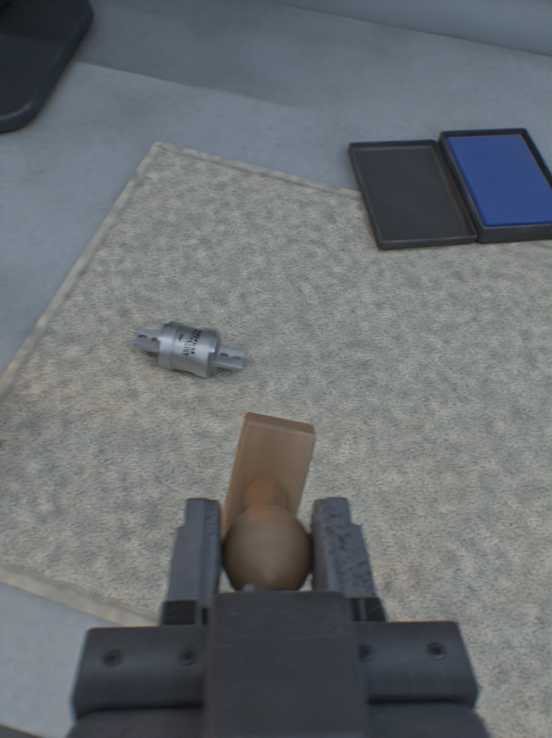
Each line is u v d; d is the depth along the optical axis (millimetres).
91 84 542
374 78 565
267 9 615
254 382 389
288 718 121
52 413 371
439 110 545
